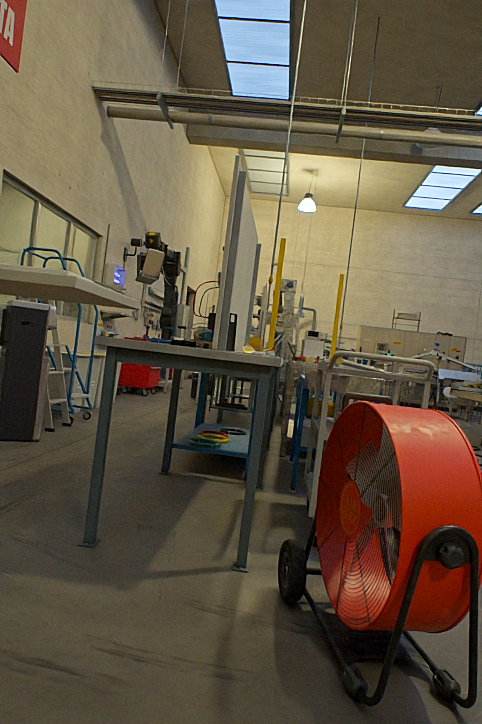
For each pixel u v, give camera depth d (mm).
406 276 17185
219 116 6652
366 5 7631
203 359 2150
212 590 1906
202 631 1620
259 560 2241
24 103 4848
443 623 1398
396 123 6221
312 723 1266
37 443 4013
